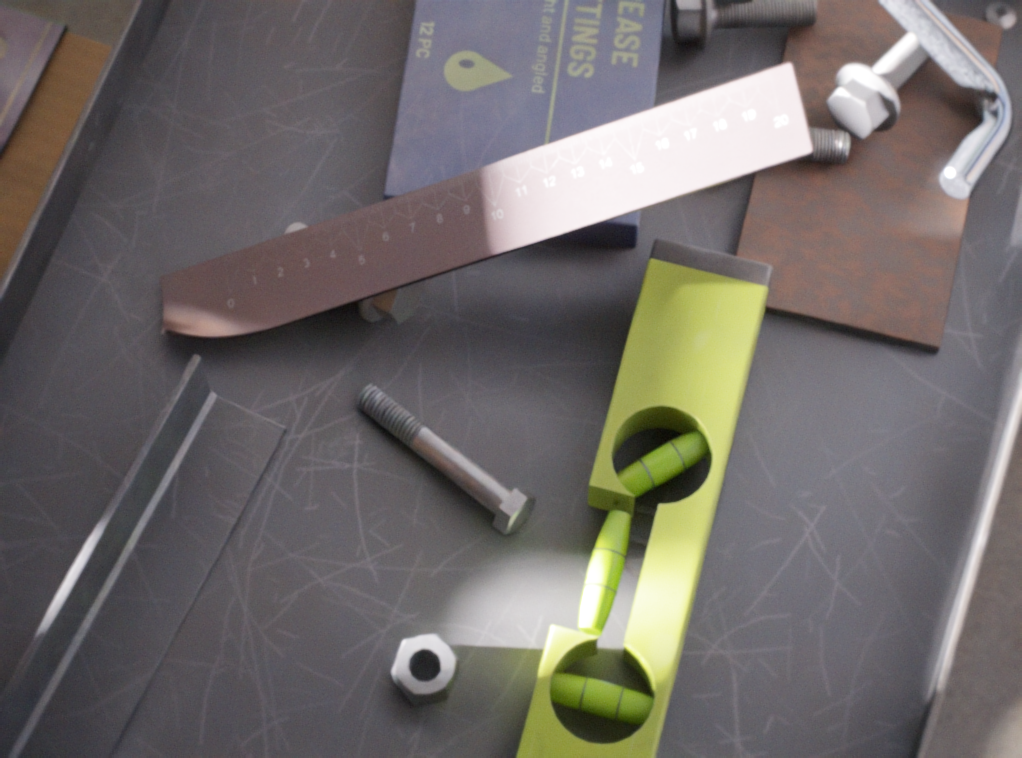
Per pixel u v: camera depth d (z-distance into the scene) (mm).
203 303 825
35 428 815
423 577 792
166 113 863
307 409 817
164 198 849
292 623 787
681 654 781
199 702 776
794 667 779
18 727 763
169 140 858
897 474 805
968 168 827
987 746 911
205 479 804
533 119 840
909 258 831
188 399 795
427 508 802
